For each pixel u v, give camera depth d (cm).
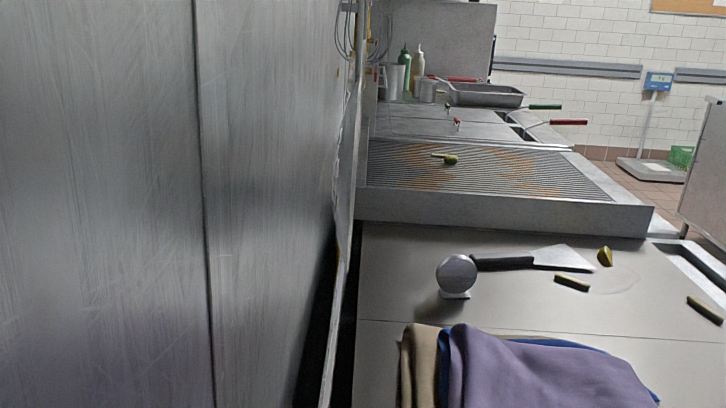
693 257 99.2
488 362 57.7
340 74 93.3
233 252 23.2
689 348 70.7
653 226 110.6
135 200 12.9
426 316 74.1
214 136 18.7
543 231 104.6
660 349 70.1
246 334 27.1
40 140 9.0
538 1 445.2
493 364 58.0
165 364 15.7
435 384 59.1
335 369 62.5
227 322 22.4
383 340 68.3
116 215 12.0
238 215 23.7
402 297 78.4
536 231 104.5
